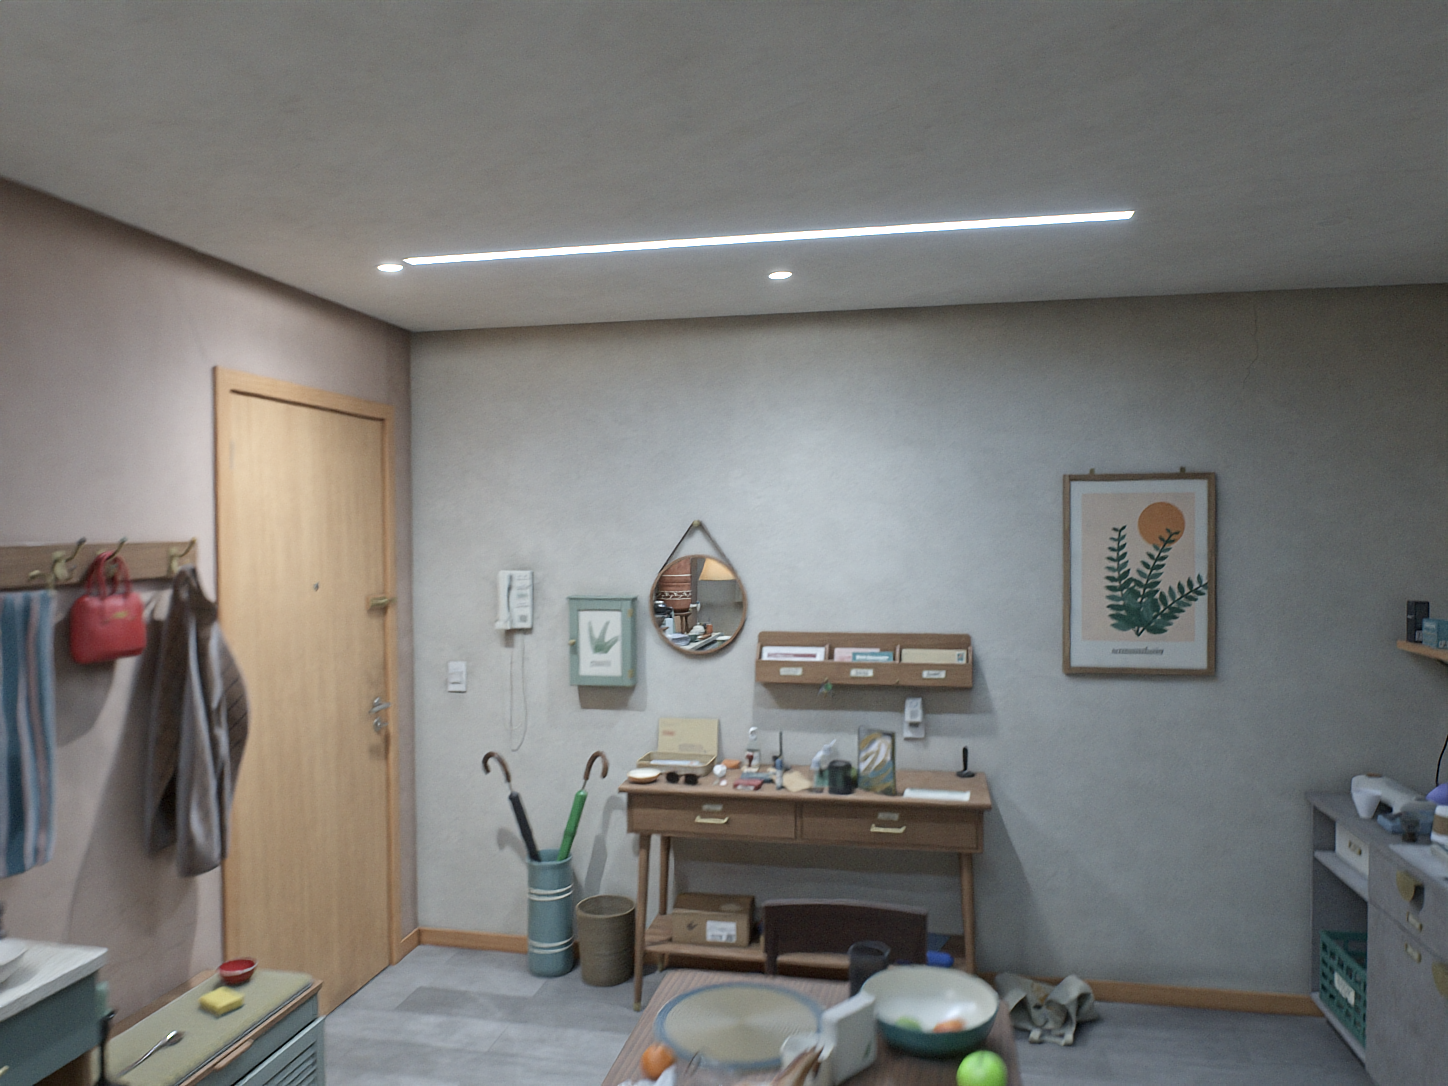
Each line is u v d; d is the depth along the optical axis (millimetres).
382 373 3792
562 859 3754
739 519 3744
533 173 2202
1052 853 3539
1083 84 1769
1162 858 3465
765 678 3656
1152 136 2008
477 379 3944
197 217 2483
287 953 3209
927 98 1827
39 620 2214
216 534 2886
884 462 3633
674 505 3793
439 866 4015
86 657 2362
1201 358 3411
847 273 3093
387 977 3730
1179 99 1832
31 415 2286
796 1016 1886
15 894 2237
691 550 3783
